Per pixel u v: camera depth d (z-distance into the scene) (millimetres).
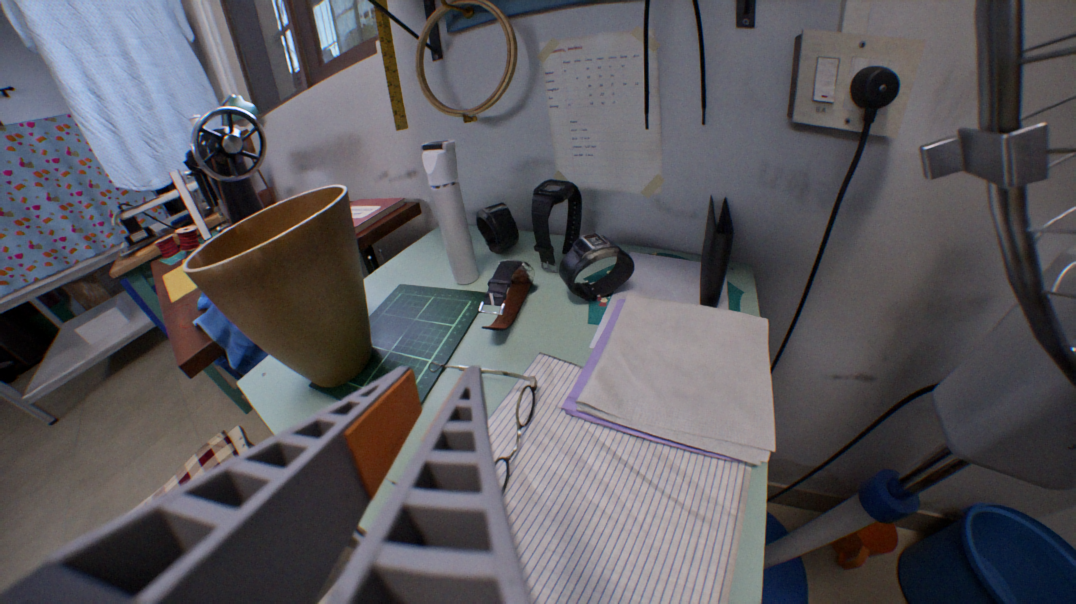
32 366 1289
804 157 281
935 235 233
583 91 362
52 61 366
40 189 774
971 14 134
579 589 124
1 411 905
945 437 141
